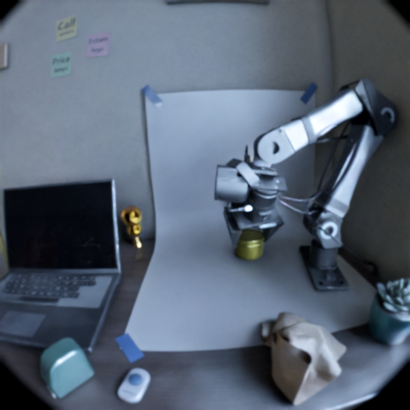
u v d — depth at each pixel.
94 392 0.226
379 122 0.369
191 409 0.213
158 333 0.341
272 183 0.432
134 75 0.603
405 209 0.384
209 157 0.649
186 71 0.605
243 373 0.262
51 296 0.397
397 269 0.400
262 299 0.412
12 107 0.605
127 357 0.289
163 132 0.628
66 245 0.490
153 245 0.667
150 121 0.619
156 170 0.654
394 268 0.409
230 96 0.607
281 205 0.689
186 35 0.578
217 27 0.573
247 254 0.551
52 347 0.229
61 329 0.316
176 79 0.610
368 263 0.459
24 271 0.475
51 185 0.498
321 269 0.459
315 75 0.611
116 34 0.569
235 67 0.604
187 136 0.633
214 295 0.435
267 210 0.460
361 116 0.404
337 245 0.438
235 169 0.425
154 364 0.281
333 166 0.670
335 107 0.379
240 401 0.220
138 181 0.680
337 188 0.423
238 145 0.642
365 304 0.352
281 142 0.403
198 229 0.678
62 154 0.652
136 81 0.607
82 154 0.654
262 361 0.278
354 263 0.491
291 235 0.654
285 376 0.217
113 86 0.608
